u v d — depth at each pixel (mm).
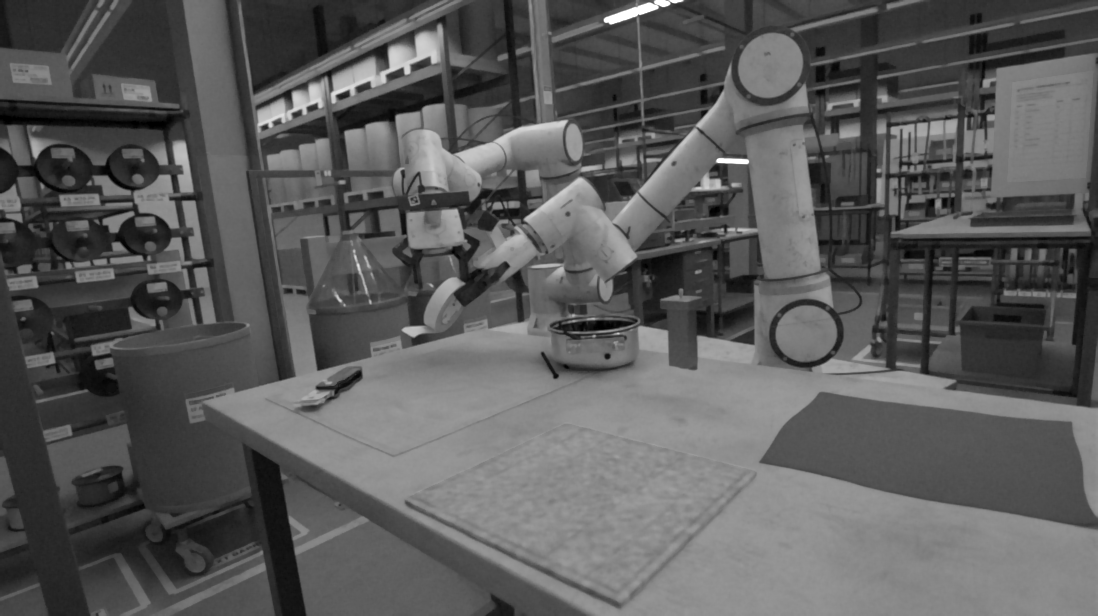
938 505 463
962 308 3541
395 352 1162
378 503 546
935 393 714
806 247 917
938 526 434
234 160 2794
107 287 2395
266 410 843
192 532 2154
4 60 1766
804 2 14660
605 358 906
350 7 11884
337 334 2353
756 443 610
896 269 1679
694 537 447
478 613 1335
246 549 2014
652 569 405
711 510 476
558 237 1031
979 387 1968
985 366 2100
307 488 2467
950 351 2419
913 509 460
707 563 413
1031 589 357
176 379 1785
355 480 590
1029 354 1999
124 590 1811
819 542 427
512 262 1000
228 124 2762
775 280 932
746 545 431
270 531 941
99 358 2109
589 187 1031
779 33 850
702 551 428
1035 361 1992
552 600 394
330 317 2345
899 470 525
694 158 1063
